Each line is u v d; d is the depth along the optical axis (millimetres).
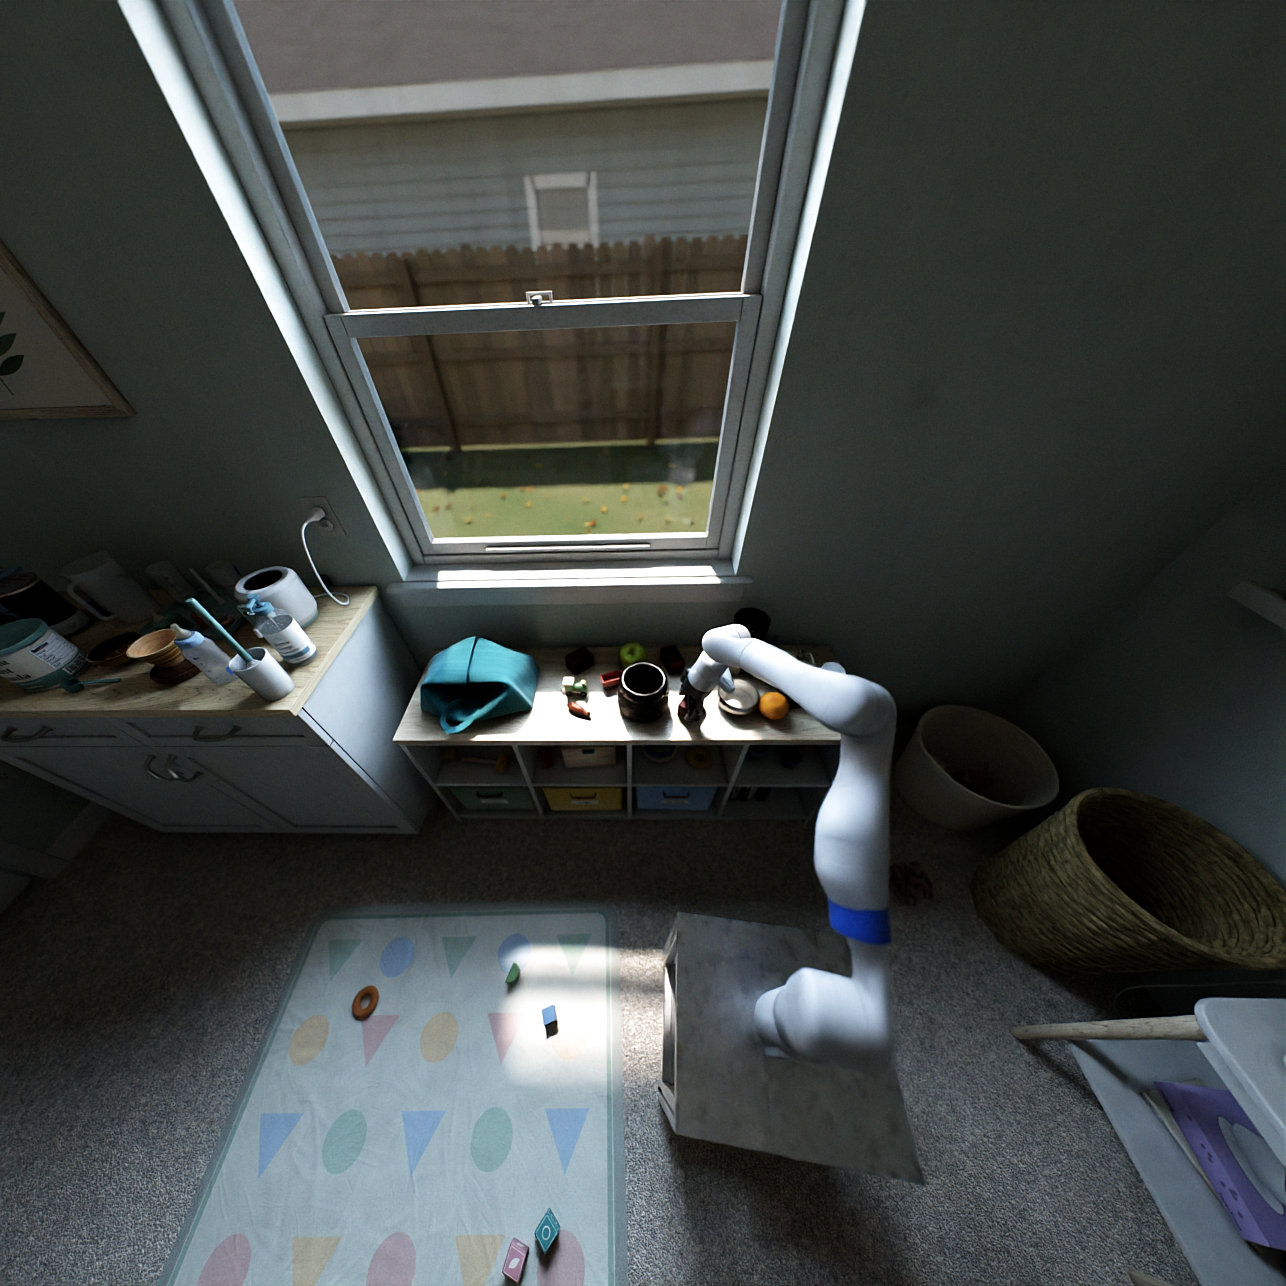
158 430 940
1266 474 959
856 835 553
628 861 1482
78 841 1581
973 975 1223
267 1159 1019
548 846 1530
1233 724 1022
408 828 1451
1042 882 1097
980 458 946
